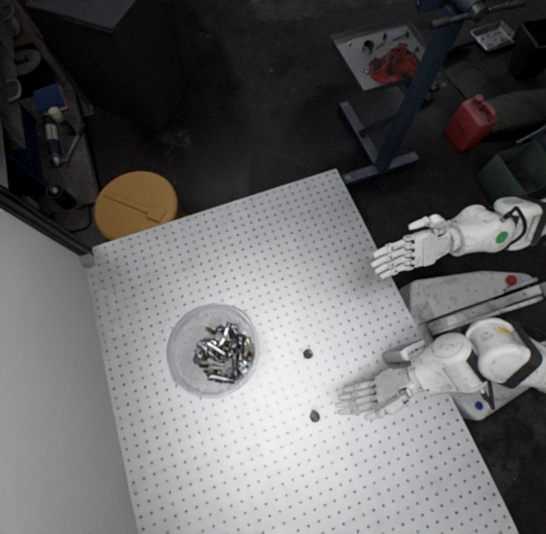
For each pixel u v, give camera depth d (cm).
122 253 94.0
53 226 78.3
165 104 192.5
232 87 208.8
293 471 76.2
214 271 92.4
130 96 177.9
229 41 222.4
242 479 75.6
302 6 234.4
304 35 224.7
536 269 169.4
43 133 174.3
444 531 72.4
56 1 146.5
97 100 194.3
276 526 72.6
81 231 155.4
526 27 199.3
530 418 145.9
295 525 72.7
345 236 96.1
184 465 76.5
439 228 64.4
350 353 85.2
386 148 167.4
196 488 74.9
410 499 74.5
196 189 184.0
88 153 171.6
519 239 64.7
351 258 93.9
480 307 117.5
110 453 72.6
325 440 78.4
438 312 123.5
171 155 191.5
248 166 189.2
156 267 92.7
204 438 78.4
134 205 134.7
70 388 67.0
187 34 224.5
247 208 99.0
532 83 211.7
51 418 58.6
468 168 189.7
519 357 52.9
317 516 73.3
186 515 73.2
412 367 64.2
